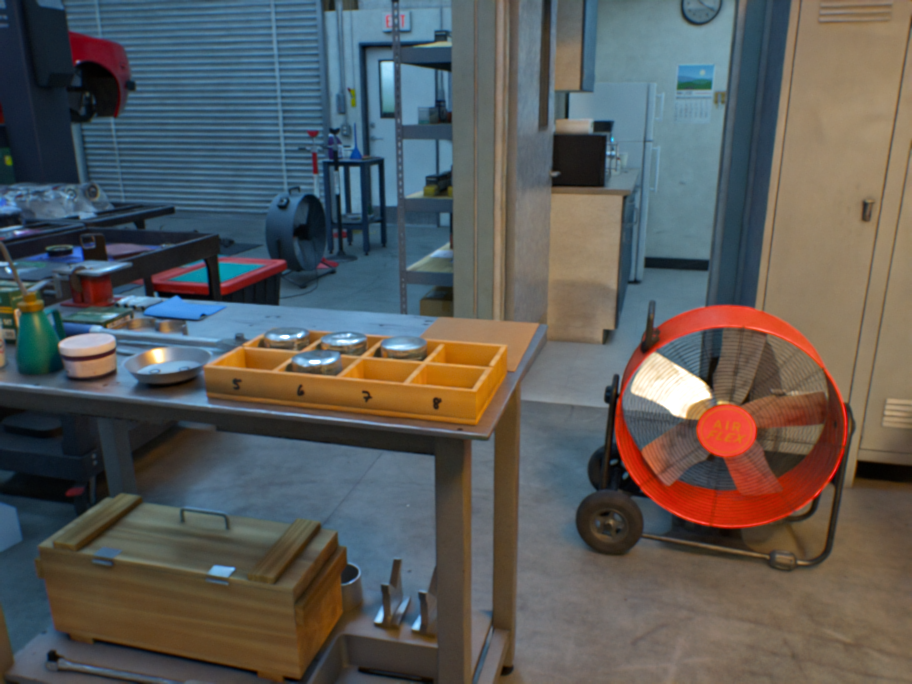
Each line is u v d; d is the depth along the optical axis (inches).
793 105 94.61
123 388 49.75
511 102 125.10
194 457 116.96
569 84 157.64
